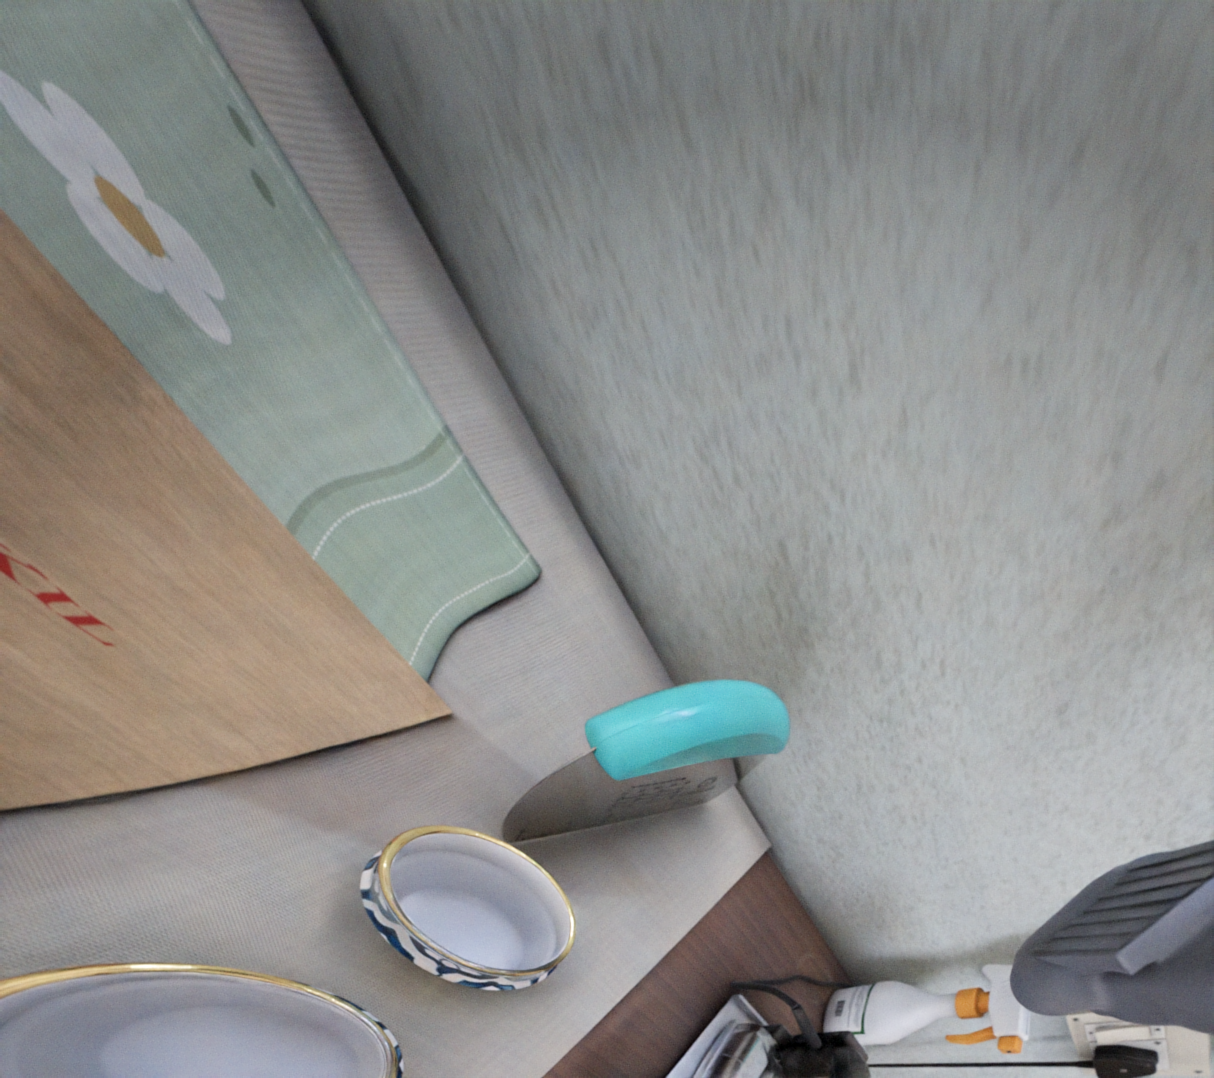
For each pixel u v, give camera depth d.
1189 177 0.213
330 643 0.248
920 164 0.229
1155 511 0.247
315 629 0.246
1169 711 0.285
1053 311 0.231
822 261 0.248
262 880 0.230
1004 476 0.255
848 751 0.367
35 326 0.216
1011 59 0.215
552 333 0.301
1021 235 0.227
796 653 0.336
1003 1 0.213
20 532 0.208
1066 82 0.214
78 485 0.216
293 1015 0.227
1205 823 0.317
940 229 0.233
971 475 0.259
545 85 0.262
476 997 0.280
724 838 0.410
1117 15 0.207
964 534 0.270
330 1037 0.236
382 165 0.289
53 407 0.216
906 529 0.277
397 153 0.296
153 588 0.221
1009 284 0.232
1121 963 0.107
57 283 0.221
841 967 0.557
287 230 0.261
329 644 0.248
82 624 0.211
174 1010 0.207
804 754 0.384
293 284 0.260
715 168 0.250
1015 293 0.232
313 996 0.180
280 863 0.234
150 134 0.243
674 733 0.222
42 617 0.207
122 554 0.219
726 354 0.273
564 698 0.319
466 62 0.271
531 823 0.273
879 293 0.245
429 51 0.275
